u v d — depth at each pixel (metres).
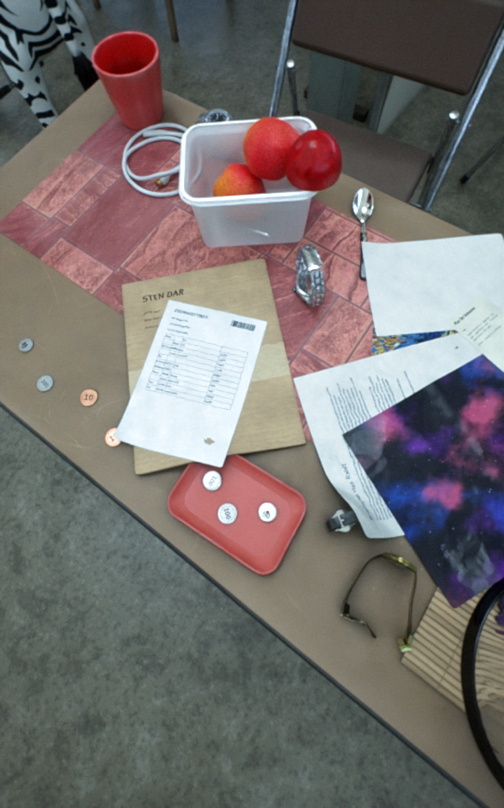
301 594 0.453
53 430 0.536
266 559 0.463
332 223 0.624
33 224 0.659
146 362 0.557
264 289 0.586
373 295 0.575
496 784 0.388
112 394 0.549
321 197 0.644
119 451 0.521
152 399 0.538
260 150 0.527
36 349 0.580
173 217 0.647
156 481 0.505
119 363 0.564
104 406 0.544
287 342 0.560
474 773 0.391
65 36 1.236
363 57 0.871
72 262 0.628
